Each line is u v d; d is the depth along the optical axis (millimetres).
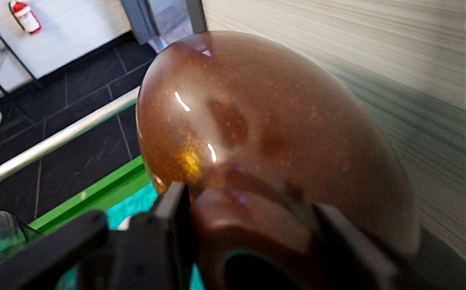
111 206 294
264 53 113
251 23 333
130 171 310
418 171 205
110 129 1218
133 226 61
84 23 1815
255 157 86
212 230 64
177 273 60
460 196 182
